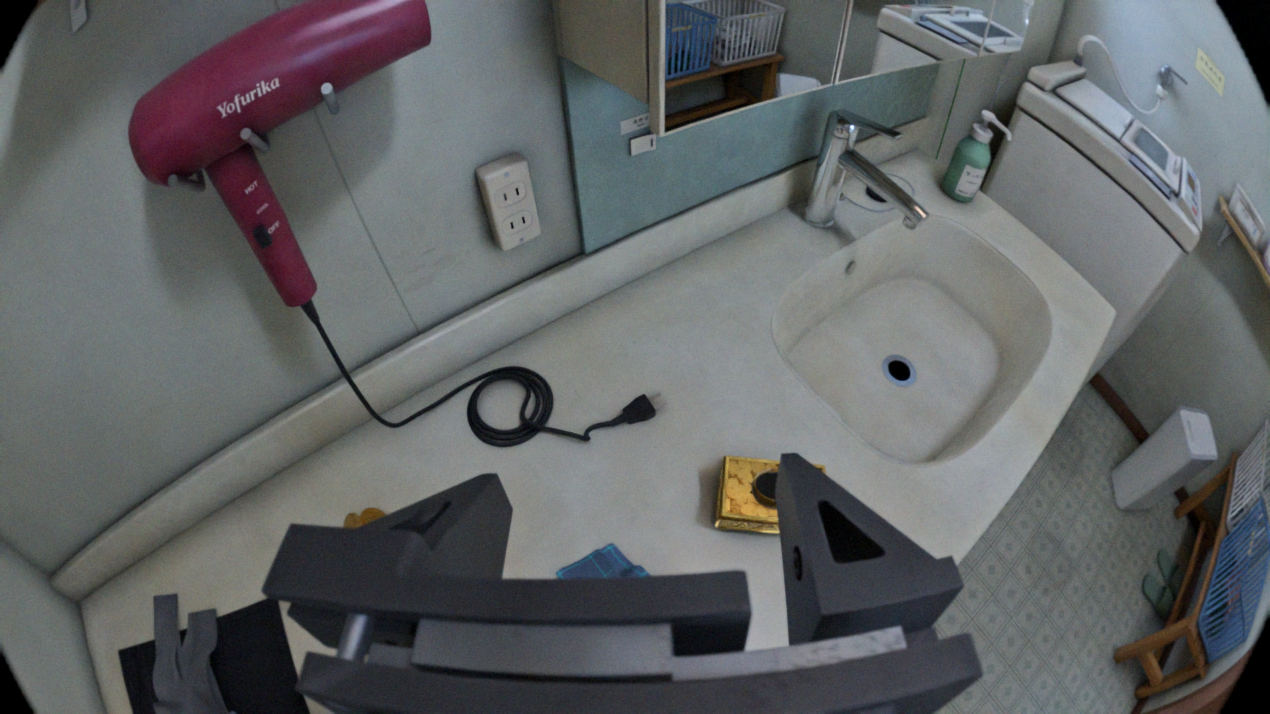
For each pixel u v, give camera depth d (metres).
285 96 0.228
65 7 0.086
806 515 0.107
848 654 0.065
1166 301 1.007
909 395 0.716
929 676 0.053
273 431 0.476
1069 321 0.618
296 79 0.224
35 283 0.204
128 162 0.231
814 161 0.714
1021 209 0.974
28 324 0.212
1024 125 0.855
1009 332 0.711
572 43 0.372
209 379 0.402
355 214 0.401
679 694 0.058
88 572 0.370
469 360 0.595
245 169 0.255
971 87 0.873
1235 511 0.603
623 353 0.608
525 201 0.477
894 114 0.756
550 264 0.590
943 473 0.499
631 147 0.512
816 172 0.675
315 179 0.356
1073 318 0.621
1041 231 0.948
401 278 0.479
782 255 0.697
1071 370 0.566
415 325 0.532
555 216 0.543
